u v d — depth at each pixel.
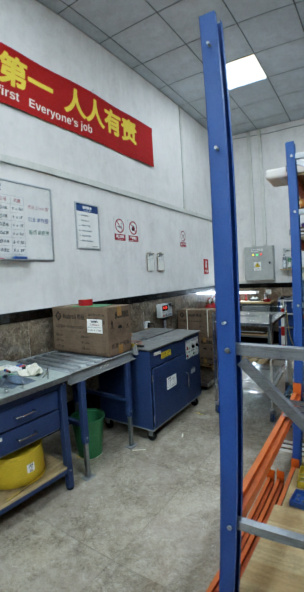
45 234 2.705
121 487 1.942
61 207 2.862
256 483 0.998
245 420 2.783
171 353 2.717
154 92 4.194
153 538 1.505
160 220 4.262
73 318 2.444
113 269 3.445
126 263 3.636
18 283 2.492
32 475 1.750
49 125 2.746
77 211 3.014
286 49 3.410
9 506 1.567
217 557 1.357
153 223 4.118
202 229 5.371
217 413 2.965
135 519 1.650
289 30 3.081
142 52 3.466
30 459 1.746
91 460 2.267
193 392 3.052
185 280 4.832
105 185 3.318
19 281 2.499
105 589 1.206
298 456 1.720
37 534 1.537
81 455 2.299
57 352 2.503
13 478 1.681
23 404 1.697
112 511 1.721
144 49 3.414
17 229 2.481
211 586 1.112
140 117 3.912
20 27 2.450
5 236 2.394
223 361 0.805
